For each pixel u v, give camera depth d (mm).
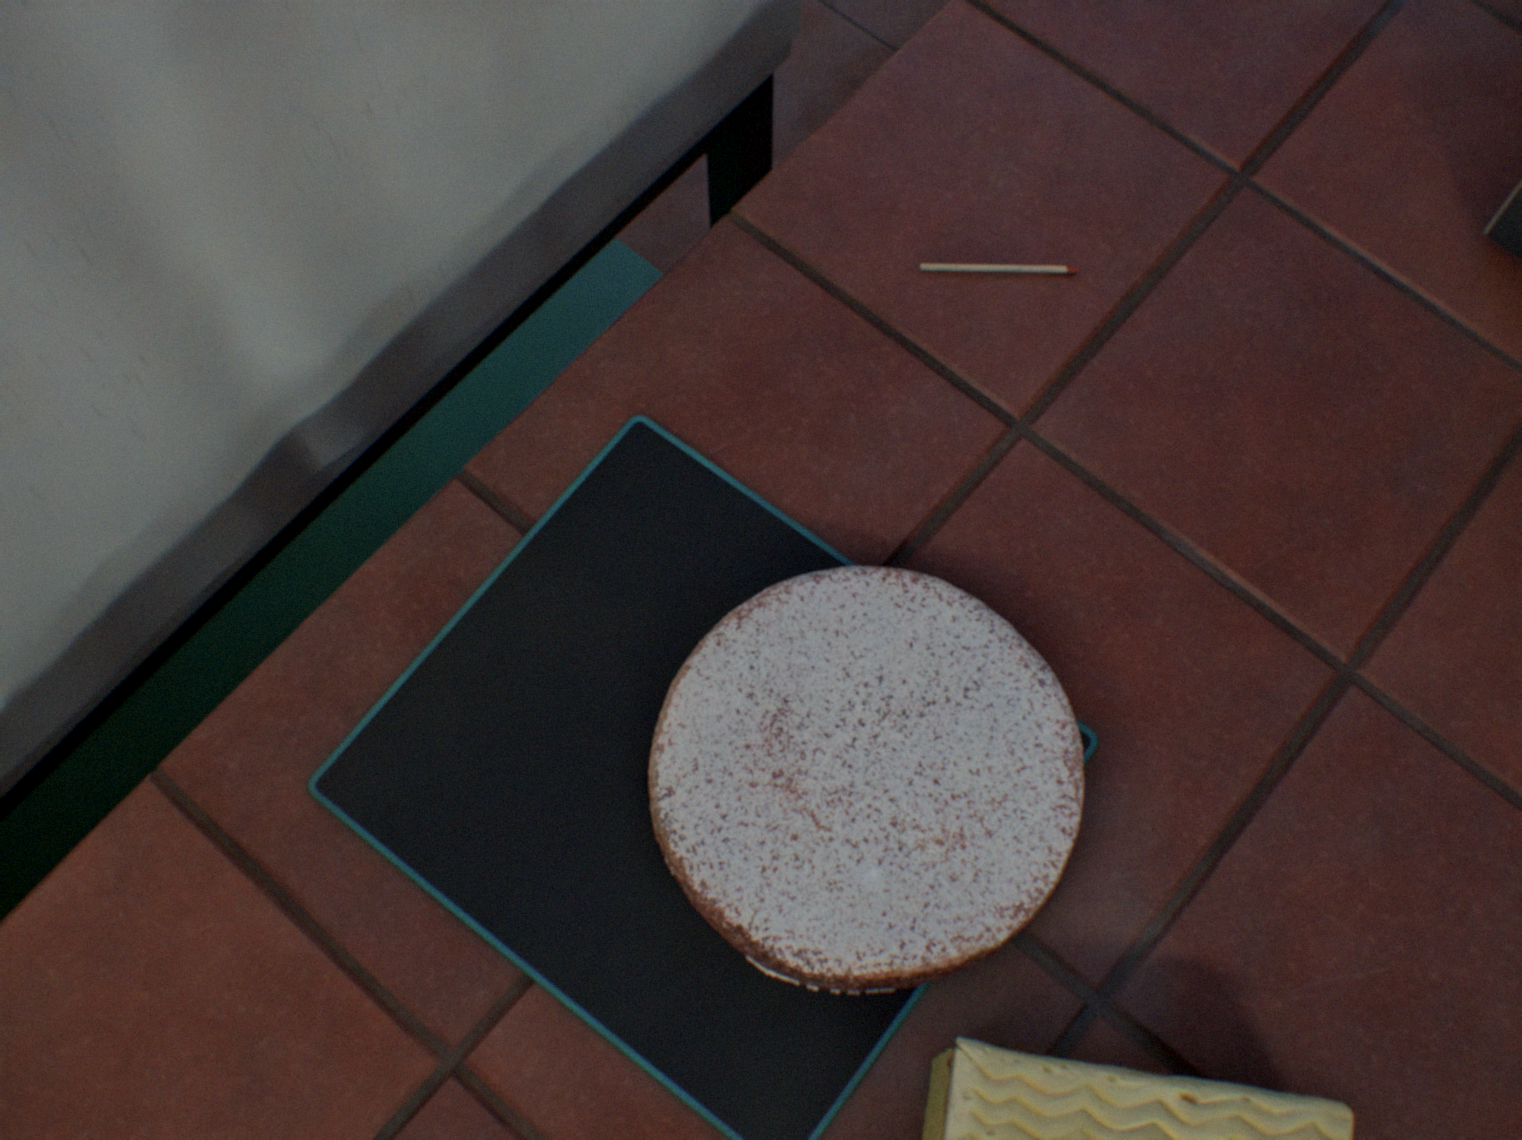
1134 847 830
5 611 916
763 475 910
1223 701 861
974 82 1019
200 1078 779
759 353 940
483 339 1195
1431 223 982
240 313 927
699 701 822
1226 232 977
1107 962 807
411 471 1708
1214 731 854
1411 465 917
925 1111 778
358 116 899
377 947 806
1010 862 792
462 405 1739
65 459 877
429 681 857
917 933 779
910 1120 776
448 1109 776
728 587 880
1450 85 1025
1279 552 895
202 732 848
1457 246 976
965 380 938
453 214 1038
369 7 841
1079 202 984
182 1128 770
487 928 807
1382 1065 788
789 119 2177
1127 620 878
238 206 857
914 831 796
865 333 946
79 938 805
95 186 765
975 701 822
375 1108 775
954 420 925
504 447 915
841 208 980
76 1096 775
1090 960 807
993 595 883
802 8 2252
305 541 1676
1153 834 832
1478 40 1040
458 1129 772
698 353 940
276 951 804
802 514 901
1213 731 854
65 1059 782
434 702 853
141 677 1127
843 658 830
